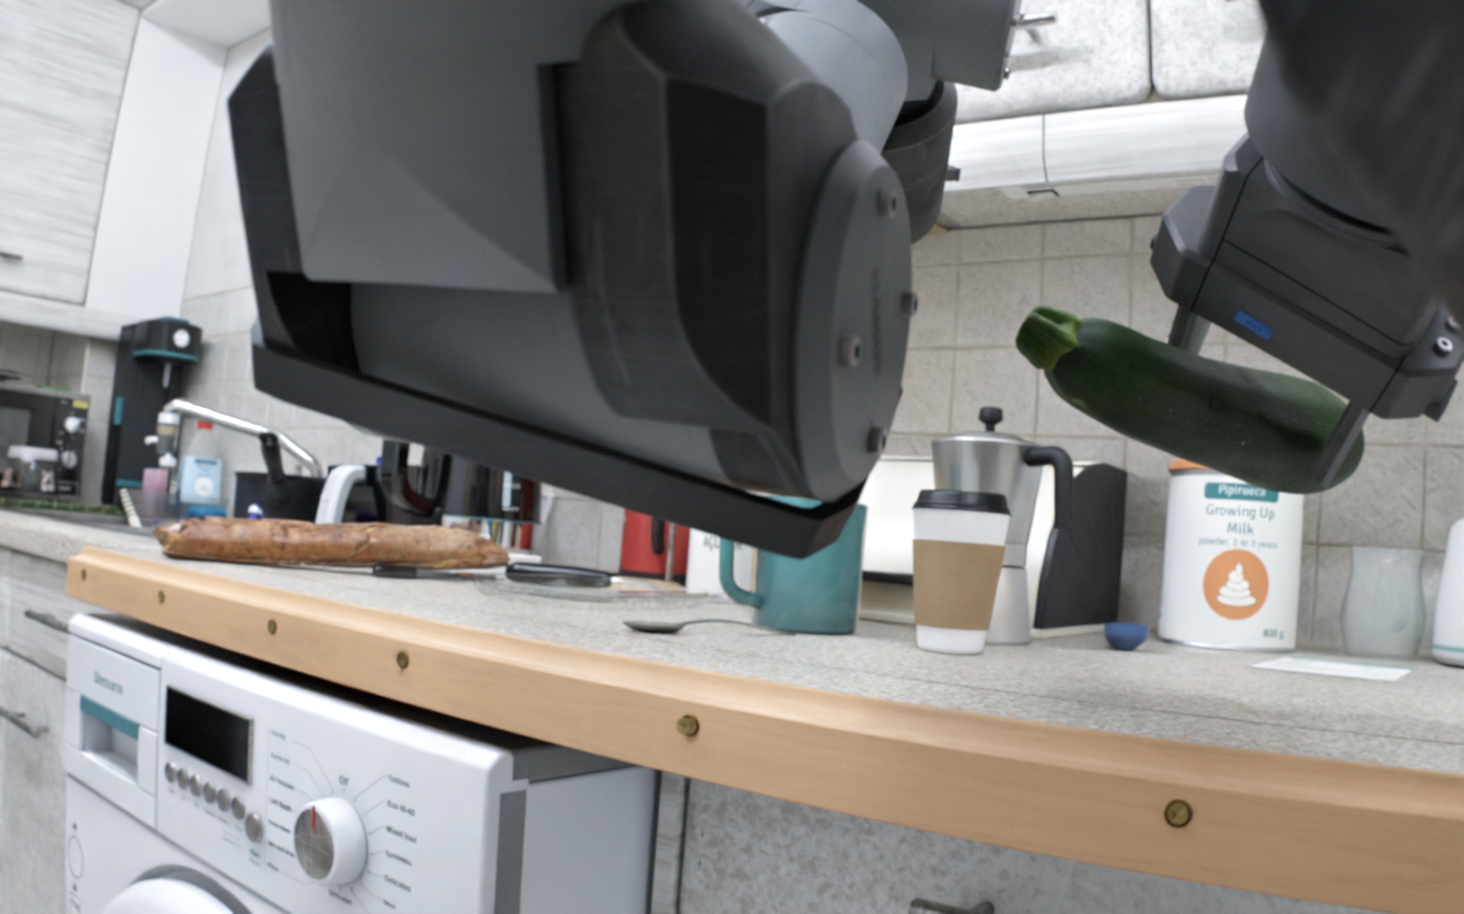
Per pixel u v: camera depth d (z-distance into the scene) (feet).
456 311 0.740
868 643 2.443
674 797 2.159
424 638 2.042
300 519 4.956
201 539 3.071
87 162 7.080
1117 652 2.639
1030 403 3.885
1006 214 3.878
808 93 0.626
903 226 0.807
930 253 4.174
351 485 4.556
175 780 2.502
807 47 1.096
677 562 4.341
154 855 2.578
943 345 4.110
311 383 0.745
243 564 3.175
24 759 4.281
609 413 0.730
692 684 1.683
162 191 7.619
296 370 0.739
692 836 2.127
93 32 6.996
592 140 0.567
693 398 0.634
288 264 0.681
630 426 0.732
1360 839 1.075
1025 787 1.317
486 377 0.751
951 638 2.301
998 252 4.005
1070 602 3.143
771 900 2.005
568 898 2.002
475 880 1.833
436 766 1.913
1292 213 1.055
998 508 2.302
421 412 0.748
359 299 0.769
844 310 0.682
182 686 2.503
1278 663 2.505
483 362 0.746
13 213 6.662
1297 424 1.333
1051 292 3.871
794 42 1.100
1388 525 3.123
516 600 2.858
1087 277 3.794
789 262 0.632
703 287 0.592
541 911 1.943
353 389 0.743
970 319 4.052
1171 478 3.146
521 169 0.565
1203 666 2.363
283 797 2.202
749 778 1.556
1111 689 1.821
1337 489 3.229
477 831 1.838
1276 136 0.986
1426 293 1.005
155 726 2.582
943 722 1.439
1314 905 1.450
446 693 1.950
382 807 1.998
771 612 2.595
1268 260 1.128
